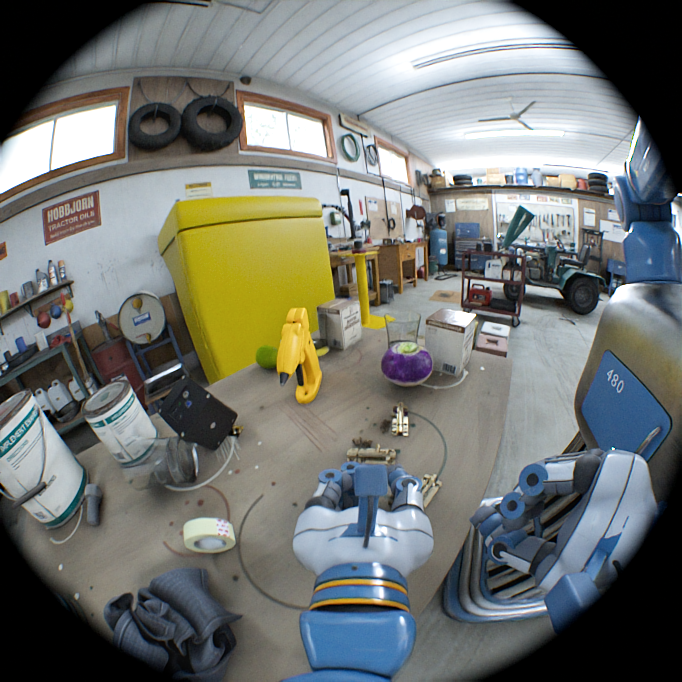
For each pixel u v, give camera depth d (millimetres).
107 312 1415
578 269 2085
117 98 740
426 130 3433
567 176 2426
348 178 3199
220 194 1951
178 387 282
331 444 302
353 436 311
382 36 980
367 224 3415
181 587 84
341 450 289
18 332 701
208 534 138
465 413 306
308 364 410
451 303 3069
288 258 1061
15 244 534
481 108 2110
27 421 109
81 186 892
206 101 1281
